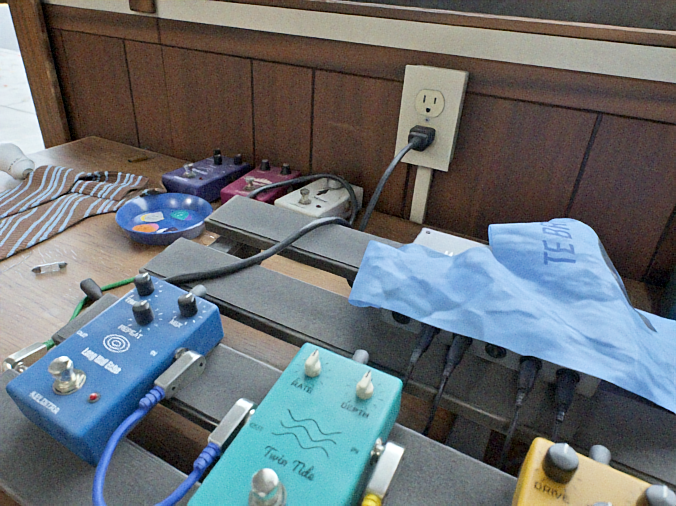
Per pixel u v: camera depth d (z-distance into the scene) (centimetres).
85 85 86.0
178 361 29.8
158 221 61.1
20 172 68.9
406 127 58.1
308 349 29.8
